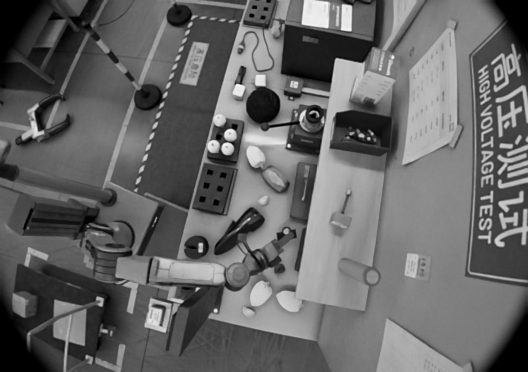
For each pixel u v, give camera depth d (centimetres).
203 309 86.6
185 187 206.6
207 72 226.5
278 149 129.2
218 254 116.5
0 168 53.8
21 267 175.1
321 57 118.0
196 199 120.7
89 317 168.9
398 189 67.1
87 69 230.0
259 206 123.8
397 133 74.3
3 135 218.4
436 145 52.5
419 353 42.2
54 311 169.2
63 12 213.5
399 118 74.7
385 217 71.7
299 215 118.2
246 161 128.1
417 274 50.2
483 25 40.0
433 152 53.5
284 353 182.6
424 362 40.0
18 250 197.0
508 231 30.3
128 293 191.2
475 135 40.6
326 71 127.4
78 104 222.7
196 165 210.0
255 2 142.6
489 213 34.6
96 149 214.0
